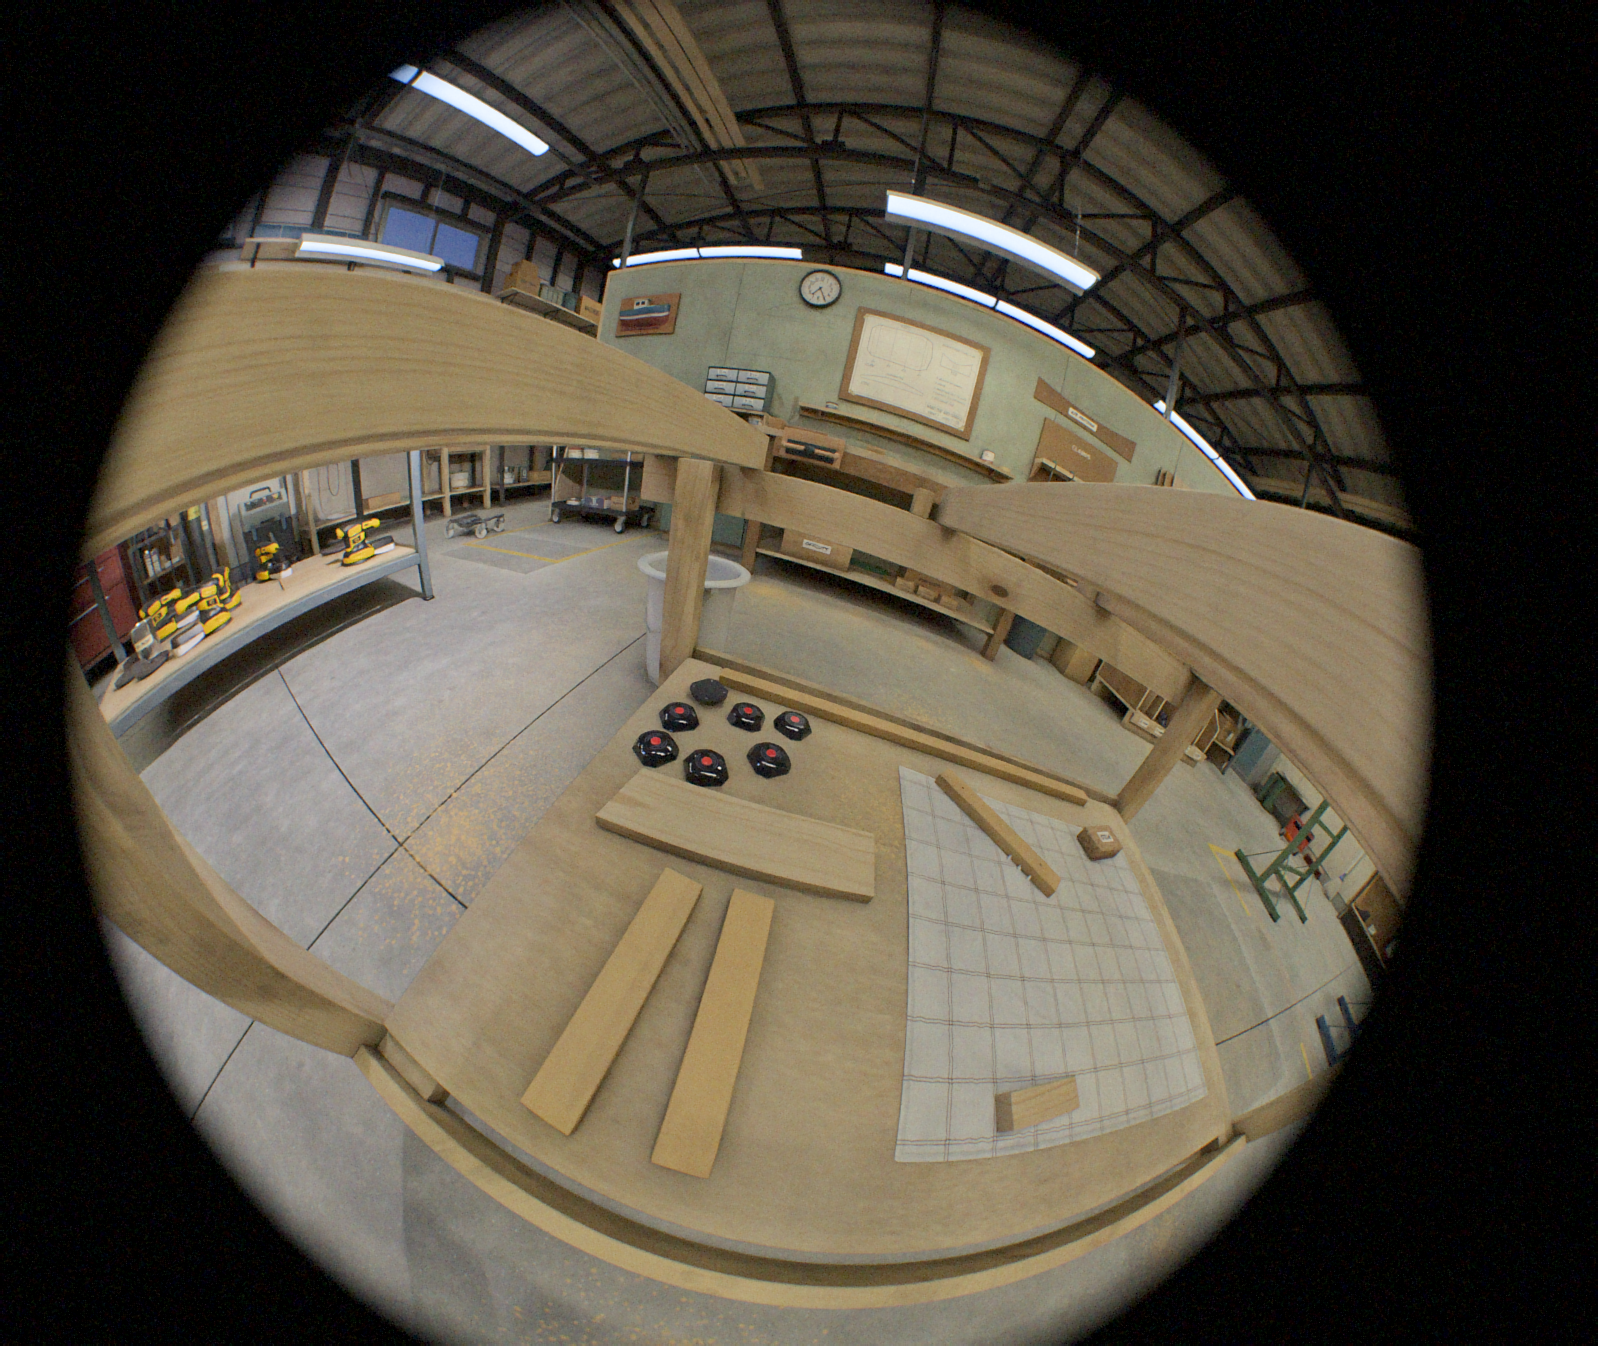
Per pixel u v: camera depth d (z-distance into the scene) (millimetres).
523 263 1789
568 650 998
